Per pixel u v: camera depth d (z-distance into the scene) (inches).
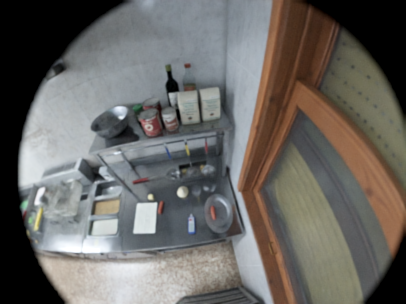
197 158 52.78
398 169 7.51
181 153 51.15
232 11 18.02
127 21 17.36
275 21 9.46
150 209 41.96
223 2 18.05
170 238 37.40
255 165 27.19
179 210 41.96
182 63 27.99
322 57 10.38
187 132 30.27
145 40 21.81
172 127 30.05
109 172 33.34
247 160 27.21
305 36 9.40
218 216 40.76
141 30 19.84
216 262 63.14
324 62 10.66
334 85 12.47
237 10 16.33
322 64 10.87
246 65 20.14
